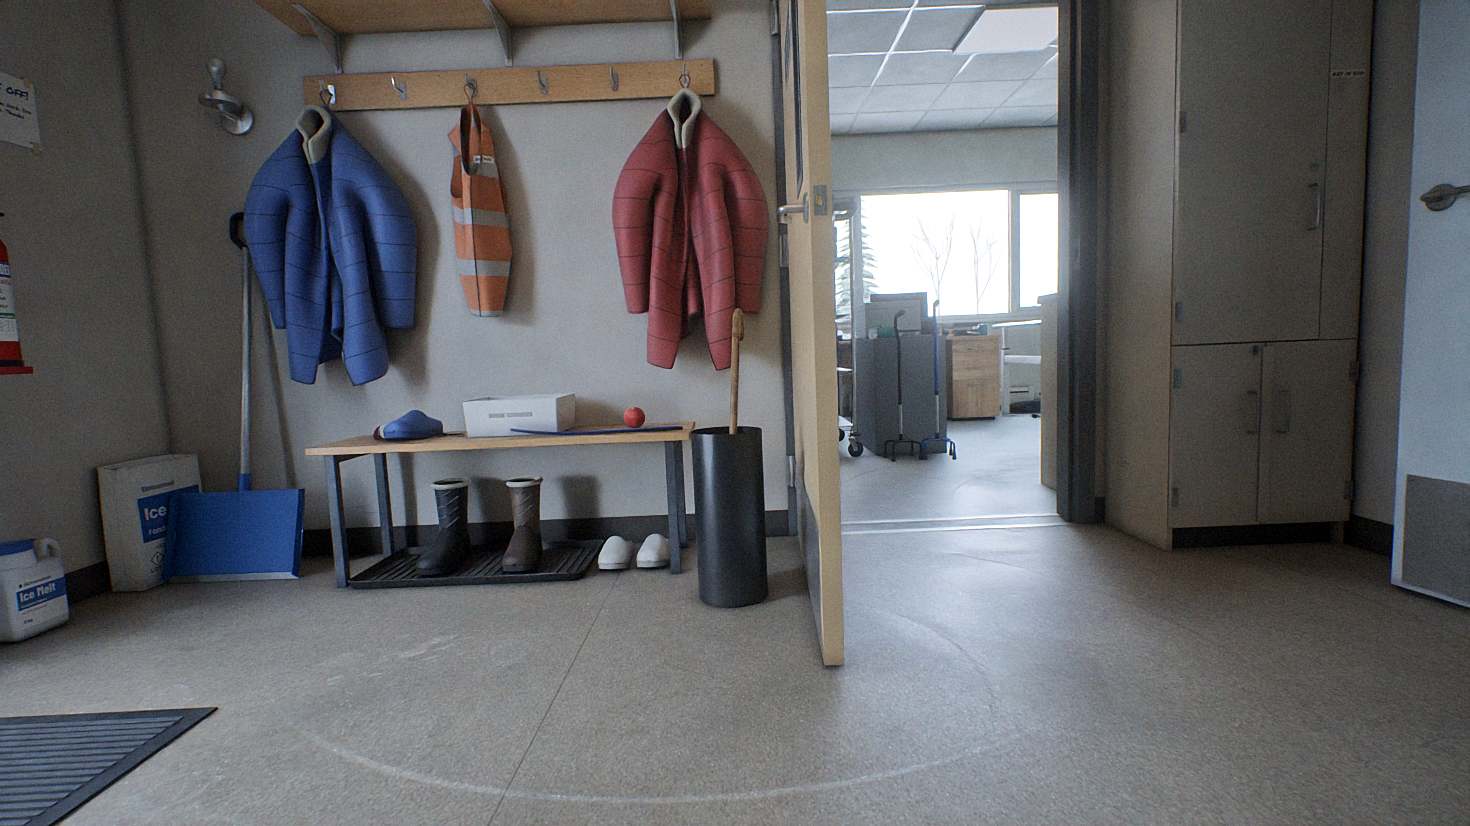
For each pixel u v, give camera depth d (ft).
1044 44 15.129
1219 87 6.704
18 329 6.108
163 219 8.045
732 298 7.543
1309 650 4.880
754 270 7.780
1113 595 6.062
